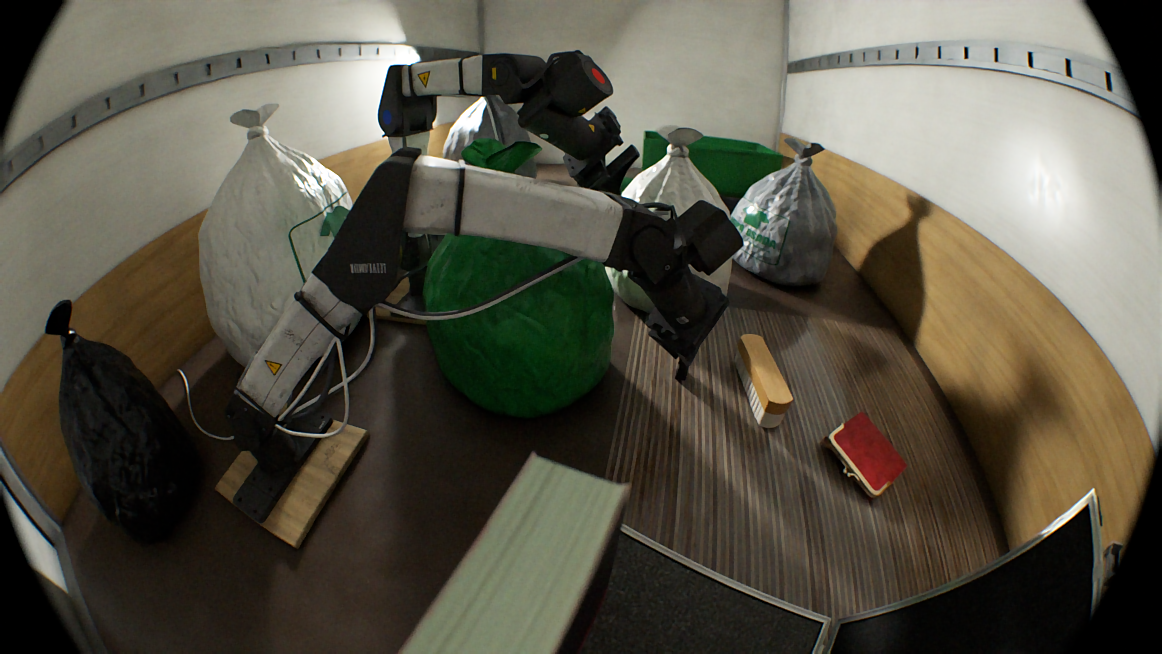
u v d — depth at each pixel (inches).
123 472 7.33
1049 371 7.96
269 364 11.58
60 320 5.13
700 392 21.10
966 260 16.89
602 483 5.73
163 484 9.86
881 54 23.85
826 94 40.72
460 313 14.28
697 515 14.54
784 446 17.26
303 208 20.12
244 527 11.85
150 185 15.74
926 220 21.99
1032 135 7.78
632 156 18.51
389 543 13.11
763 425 18.31
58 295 7.07
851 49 30.52
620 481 16.34
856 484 14.34
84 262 9.83
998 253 13.22
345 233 9.60
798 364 22.73
